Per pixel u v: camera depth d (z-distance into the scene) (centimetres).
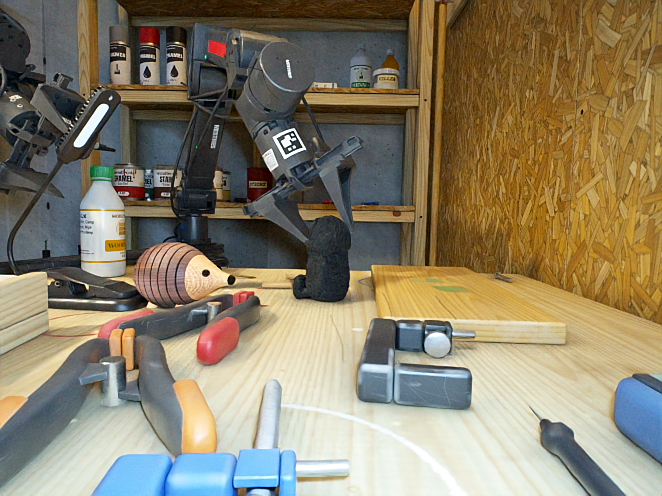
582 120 64.7
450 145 140.0
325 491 17.5
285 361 32.2
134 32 183.8
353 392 27.0
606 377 30.3
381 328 33.2
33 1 184.2
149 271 45.6
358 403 25.5
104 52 185.6
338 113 182.3
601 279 59.3
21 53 59.9
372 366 25.4
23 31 60.8
